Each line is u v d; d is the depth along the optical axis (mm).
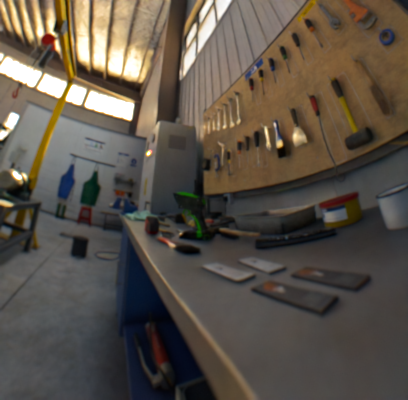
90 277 734
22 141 3232
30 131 3539
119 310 346
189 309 86
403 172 367
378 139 438
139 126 10091
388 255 92
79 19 9468
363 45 634
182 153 1769
